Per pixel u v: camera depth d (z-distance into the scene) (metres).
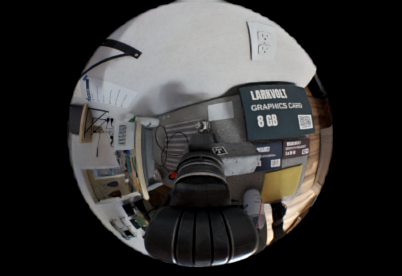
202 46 0.107
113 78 0.114
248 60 0.128
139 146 0.441
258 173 0.223
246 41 0.075
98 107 0.199
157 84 0.219
